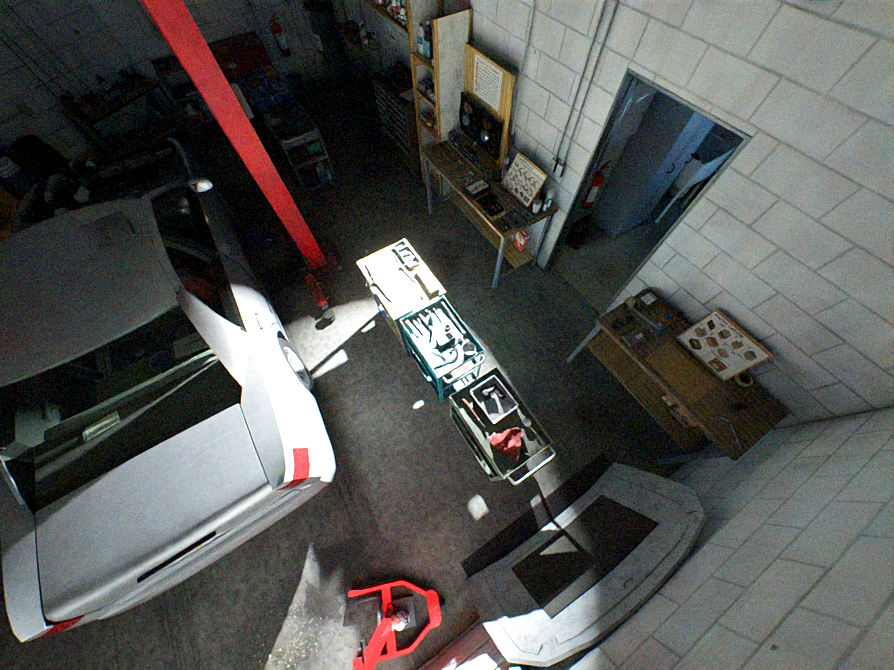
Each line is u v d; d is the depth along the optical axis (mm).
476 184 3189
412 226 4211
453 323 2599
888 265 1471
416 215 4301
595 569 1905
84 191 3527
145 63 4633
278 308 3672
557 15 2194
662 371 2307
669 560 1665
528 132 2949
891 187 1354
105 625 2413
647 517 2049
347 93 5710
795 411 2145
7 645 2371
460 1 2852
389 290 2709
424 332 2567
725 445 2078
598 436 2963
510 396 2276
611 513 2291
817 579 1119
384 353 3389
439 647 2320
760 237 1834
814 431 1973
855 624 929
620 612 1560
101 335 1962
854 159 1402
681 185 3655
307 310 3652
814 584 1111
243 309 2503
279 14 4988
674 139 2902
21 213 2959
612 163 3440
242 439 2010
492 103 2975
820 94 1395
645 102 2678
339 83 5869
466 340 2527
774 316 1972
